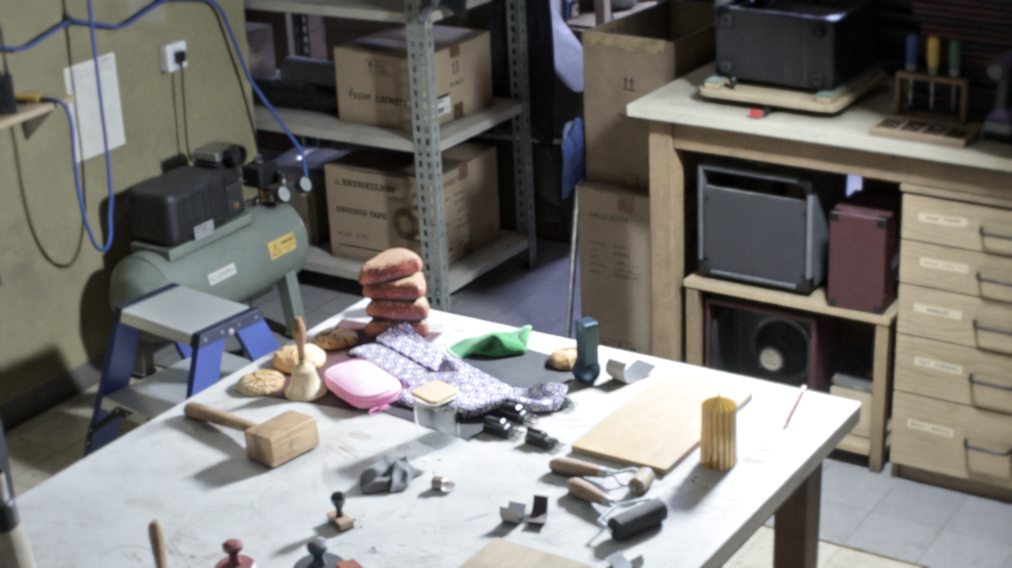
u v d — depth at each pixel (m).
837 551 4.209
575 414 3.112
